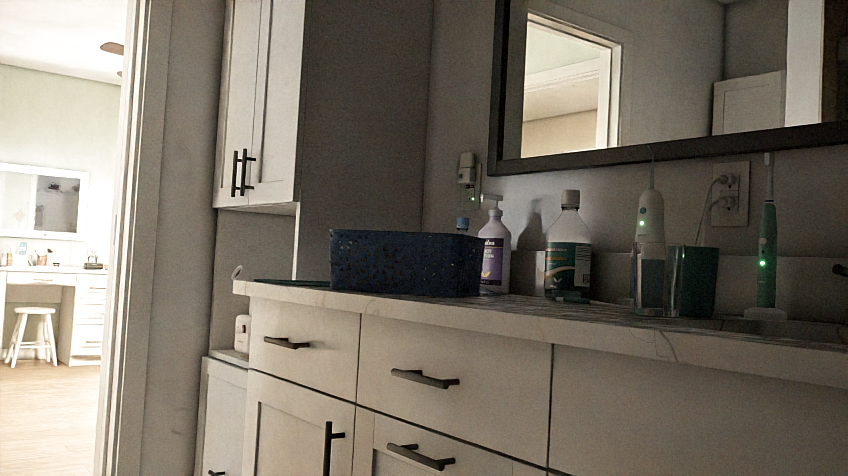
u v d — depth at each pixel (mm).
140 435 2115
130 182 2127
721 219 1331
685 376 791
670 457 798
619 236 1515
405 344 1196
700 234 1369
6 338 6148
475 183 1877
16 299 6157
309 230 1843
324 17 1871
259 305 1640
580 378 904
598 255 1527
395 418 1211
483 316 994
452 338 1103
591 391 890
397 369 1140
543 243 1682
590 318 931
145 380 2124
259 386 1611
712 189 1350
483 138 1873
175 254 2189
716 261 1117
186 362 2207
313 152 1850
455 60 1987
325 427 1304
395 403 1206
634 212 1489
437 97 2038
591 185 1583
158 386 2158
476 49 1920
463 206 1908
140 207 2117
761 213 1278
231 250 2257
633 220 1490
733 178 1307
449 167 1974
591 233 1574
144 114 2125
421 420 1149
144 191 2124
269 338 1494
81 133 6502
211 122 2256
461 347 1085
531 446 961
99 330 6108
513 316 949
